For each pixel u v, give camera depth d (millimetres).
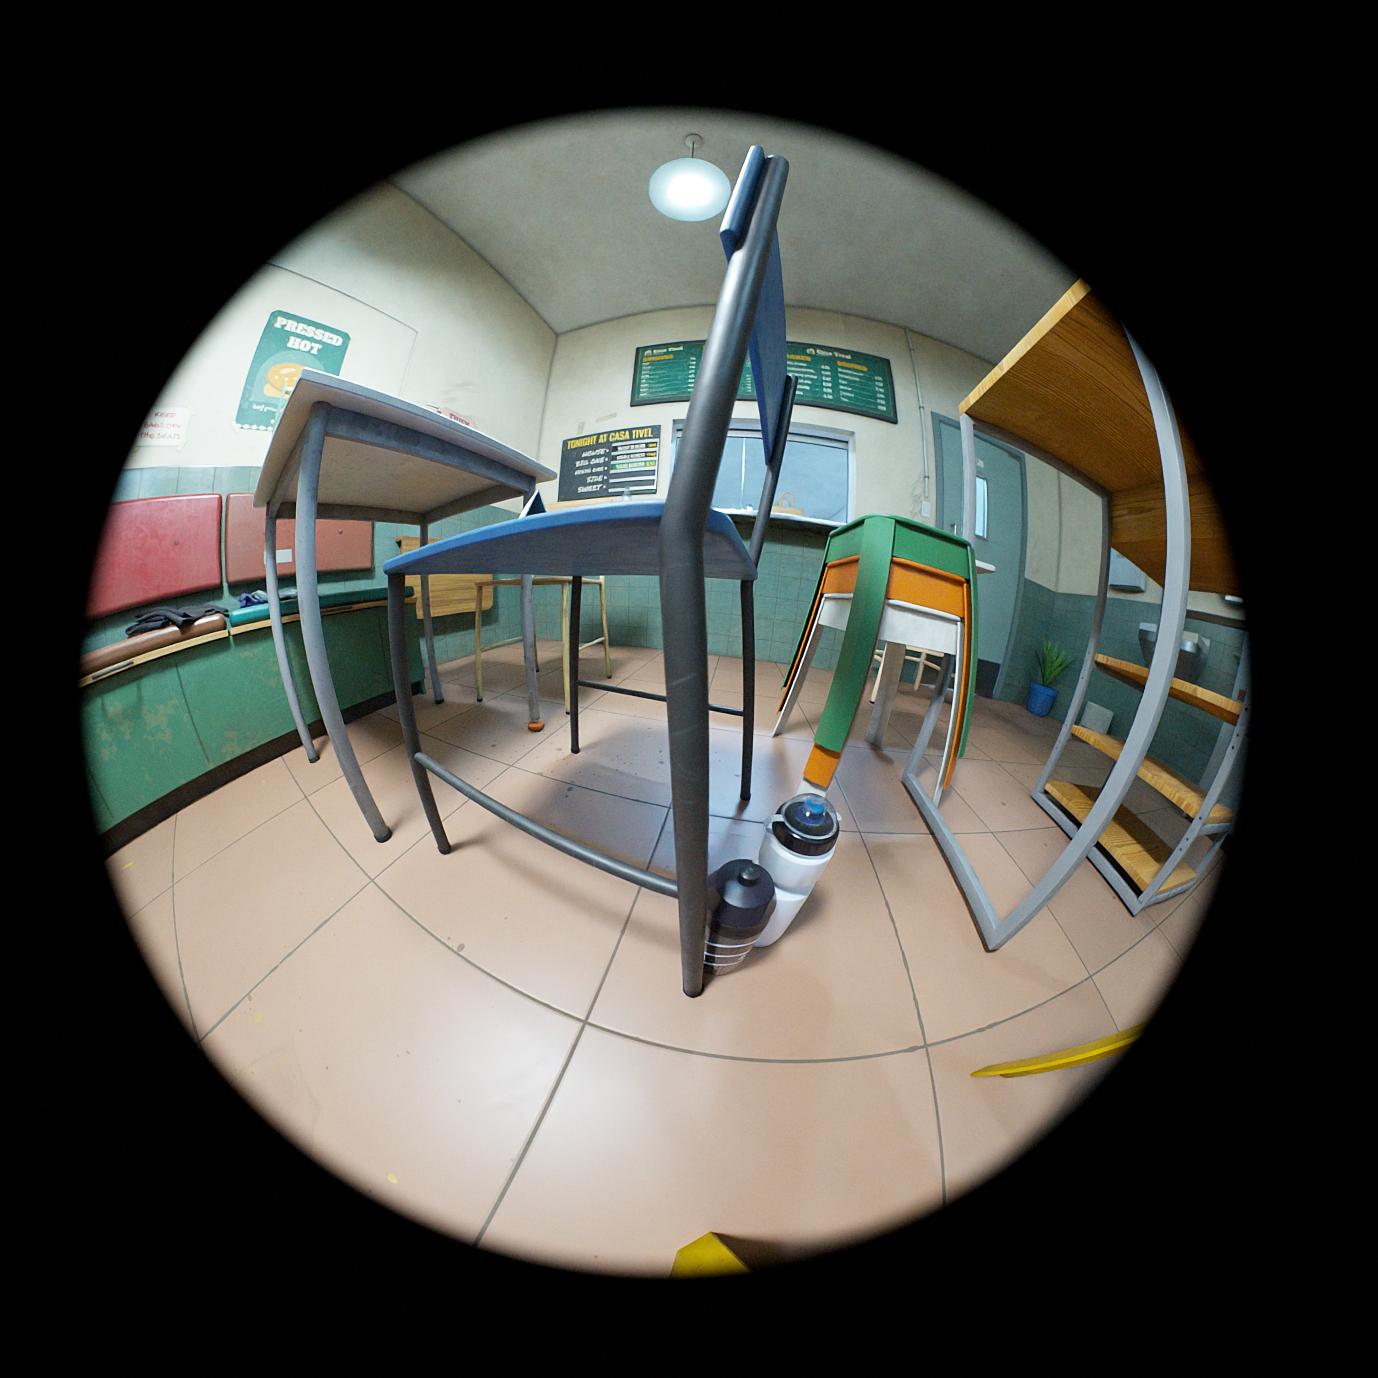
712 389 90
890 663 718
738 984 237
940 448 1101
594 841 456
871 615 426
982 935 200
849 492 1541
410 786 497
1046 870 237
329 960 131
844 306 795
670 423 1562
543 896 339
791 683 819
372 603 694
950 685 1620
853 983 211
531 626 725
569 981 230
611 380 1501
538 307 1005
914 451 1191
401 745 639
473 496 640
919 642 437
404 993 150
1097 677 712
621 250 581
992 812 446
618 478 1764
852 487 1479
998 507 1084
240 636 278
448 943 233
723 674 1549
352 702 679
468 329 738
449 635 1506
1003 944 155
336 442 204
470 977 202
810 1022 178
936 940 227
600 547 196
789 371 1201
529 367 1324
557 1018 185
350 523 721
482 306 690
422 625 1300
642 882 191
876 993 190
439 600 1301
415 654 932
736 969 256
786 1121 79
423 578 777
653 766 694
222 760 227
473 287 540
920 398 992
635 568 370
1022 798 462
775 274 99
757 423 1482
